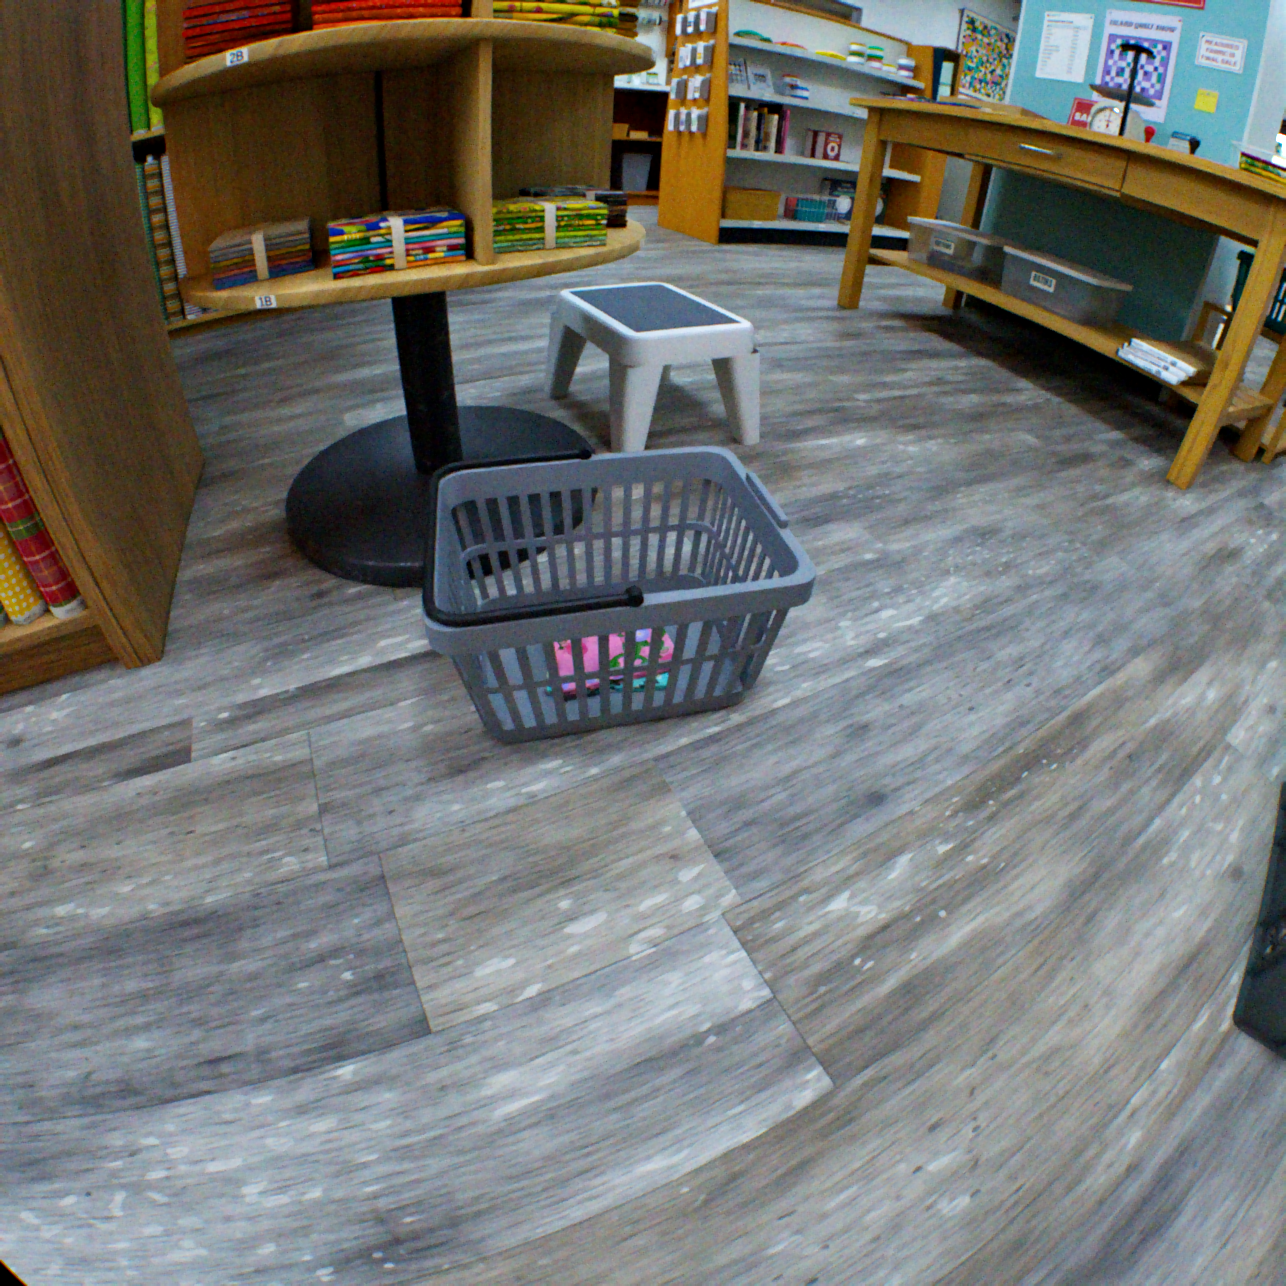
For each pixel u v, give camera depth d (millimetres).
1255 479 1468
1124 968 471
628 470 740
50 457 466
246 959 422
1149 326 1827
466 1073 389
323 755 602
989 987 468
